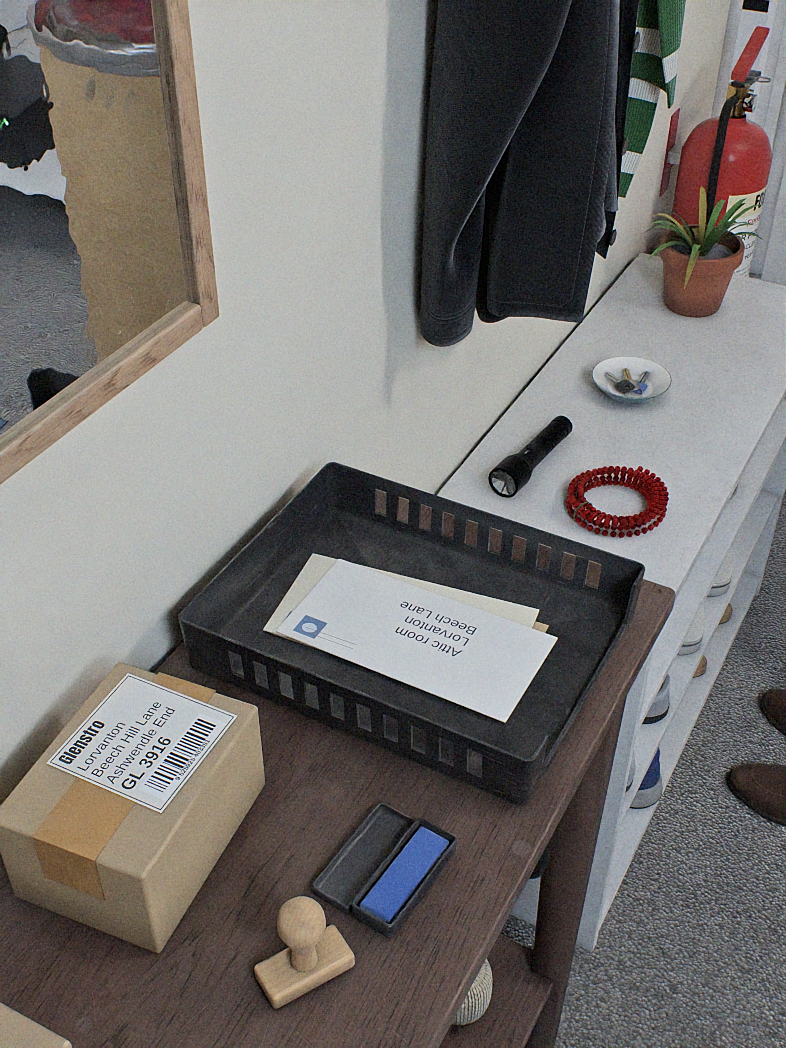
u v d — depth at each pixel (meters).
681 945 1.730
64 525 0.890
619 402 1.682
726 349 1.789
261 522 1.160
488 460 1.578
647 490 1.508
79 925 0.852
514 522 1.101
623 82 1.182
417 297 1.319
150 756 0.852
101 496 0.919
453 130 1.131
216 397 1.020
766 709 2.052
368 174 1.136
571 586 1.107
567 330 1.843
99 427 0.891
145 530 0.987
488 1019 1.433
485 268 1.312
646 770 1.684
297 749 0.974
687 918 1.764
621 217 1.913
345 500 1.188
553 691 1.017
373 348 1.261
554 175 1.140
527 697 1.012
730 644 2.130
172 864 0.815
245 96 0.925
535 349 1.735
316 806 0.931
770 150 1.968
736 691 2.106
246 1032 0.791
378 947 0.839
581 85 1.094
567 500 1.501
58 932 0.848
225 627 1.074
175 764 0.846
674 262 1.804
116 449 0.918
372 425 1.318
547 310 1.223
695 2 1.911
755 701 2.088
